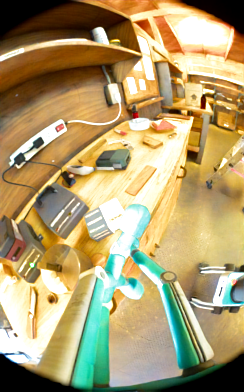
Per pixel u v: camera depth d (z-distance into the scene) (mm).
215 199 1114
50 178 467
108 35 200
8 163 271
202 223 1000
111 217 229
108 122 572
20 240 190
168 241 994
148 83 786
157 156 382
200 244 878
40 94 256
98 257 189
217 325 273
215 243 826
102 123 545
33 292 156
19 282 177
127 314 624
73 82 331
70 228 260
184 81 2118
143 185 308
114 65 397
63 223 248
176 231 1034
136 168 363
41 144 325
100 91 470
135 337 440
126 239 87
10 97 165
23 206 380
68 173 417
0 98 134
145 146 442
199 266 719
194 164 1558
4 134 218
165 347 292
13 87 150
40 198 301
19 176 326
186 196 1253
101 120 571
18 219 345
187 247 903
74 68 286
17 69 79
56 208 257
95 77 396
